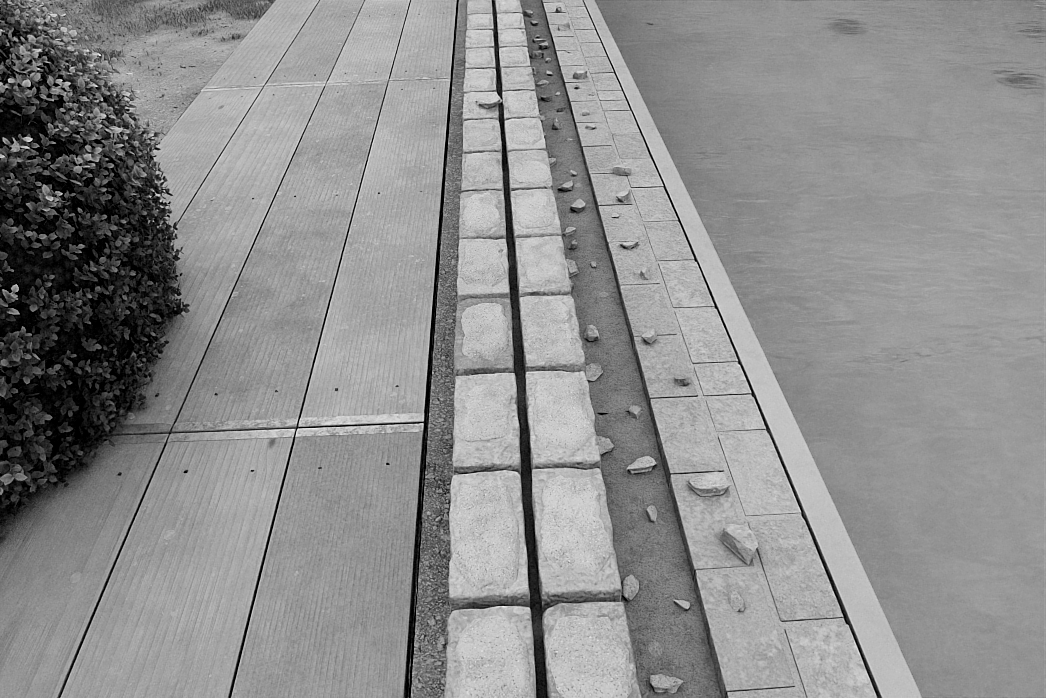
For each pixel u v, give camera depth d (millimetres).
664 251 2112
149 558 1393
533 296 1571
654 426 1601
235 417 1689
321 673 1214
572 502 1132
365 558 1389
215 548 1410
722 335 1810
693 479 1437
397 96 3235
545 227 1793
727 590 1264
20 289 1359
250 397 1741
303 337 1916
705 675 1176
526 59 2755
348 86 3347
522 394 1440
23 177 1403
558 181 2532
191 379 1794
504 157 2268
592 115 2896
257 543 1418
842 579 1273
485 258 1671
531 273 1623
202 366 1831
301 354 1862
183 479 1546
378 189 2550
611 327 1893
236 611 1304
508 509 1127
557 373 1377
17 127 1445
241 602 1318
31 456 1405
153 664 1227
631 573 1332
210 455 1598
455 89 3296
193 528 1447
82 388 1548
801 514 1409
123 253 1669
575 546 1067
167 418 1689
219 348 1886
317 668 1221
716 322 1851
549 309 1516
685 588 1300
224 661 1231
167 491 1521
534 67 3381
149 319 1735
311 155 2778
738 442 1532
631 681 920
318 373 1803
